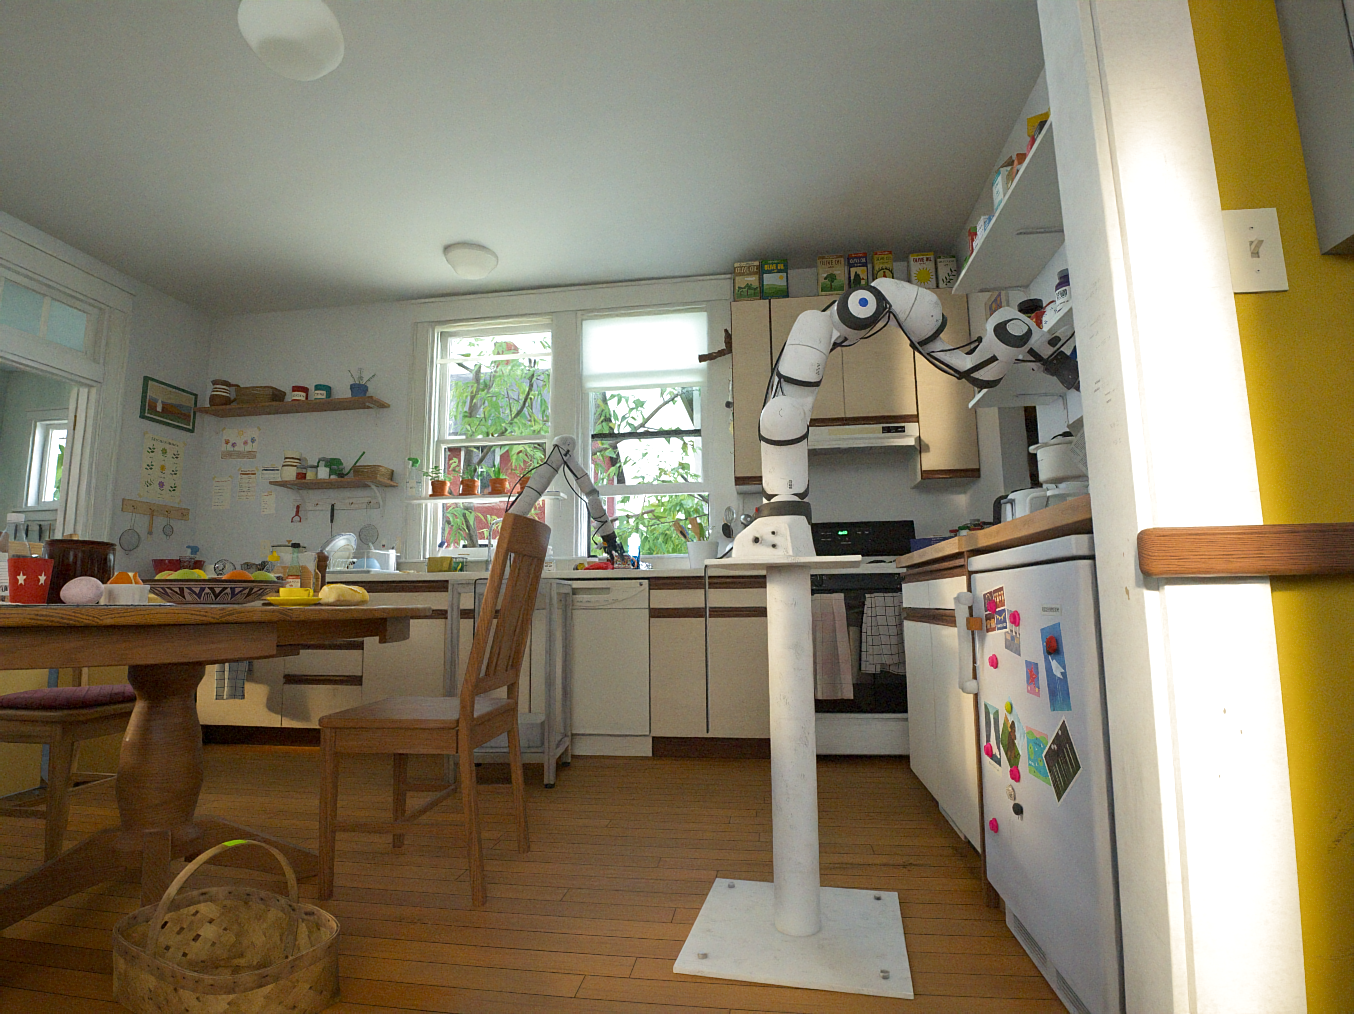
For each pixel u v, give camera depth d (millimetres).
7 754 2504
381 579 3542
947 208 3482
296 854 1841
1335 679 793
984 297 3360
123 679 2882
